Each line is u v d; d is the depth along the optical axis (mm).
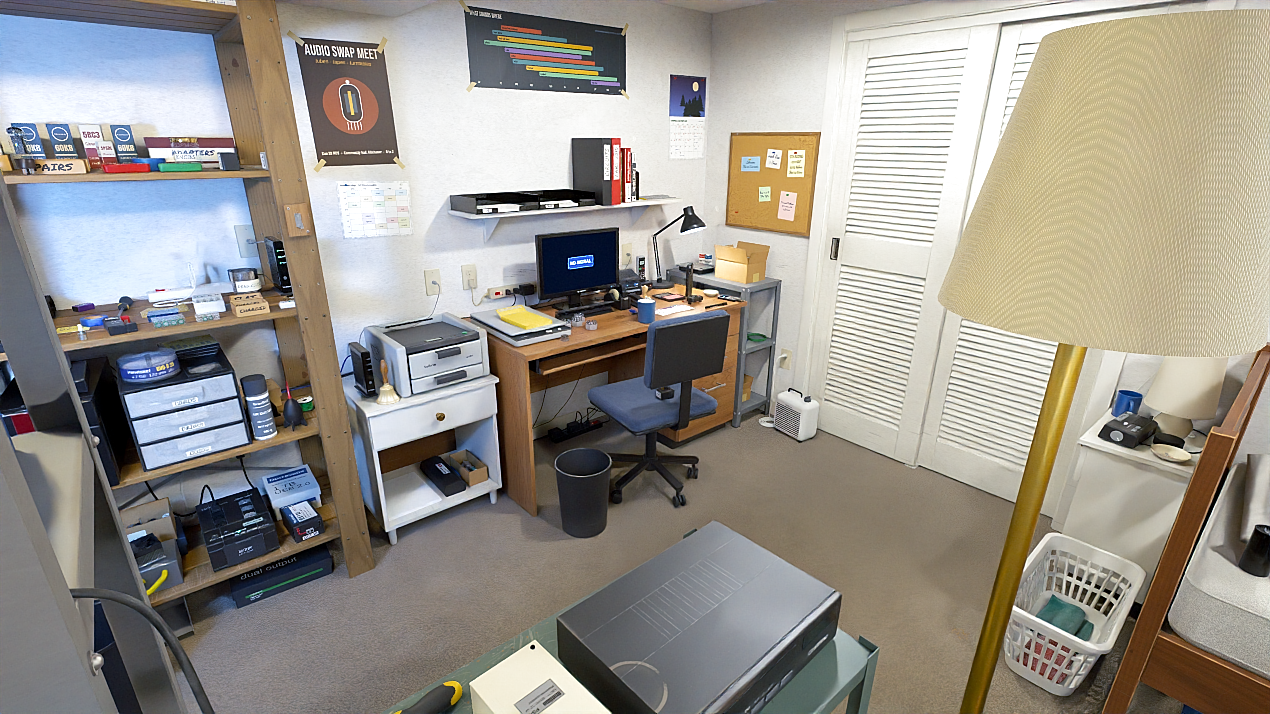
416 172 2416
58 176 1414
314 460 2421
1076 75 430
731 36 3137
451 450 2854
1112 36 411
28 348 497
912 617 1999
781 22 2902
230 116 1948
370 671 1783
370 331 2312
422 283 2556
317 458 2427
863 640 943
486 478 2606
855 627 1956
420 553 2293
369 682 1746
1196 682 1406
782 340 3319
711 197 3484
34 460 468
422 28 2287
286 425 1965
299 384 2306
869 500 2653
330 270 2305
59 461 466
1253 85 384
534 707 711
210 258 2047
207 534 1925
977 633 1936
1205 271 405
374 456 2173
